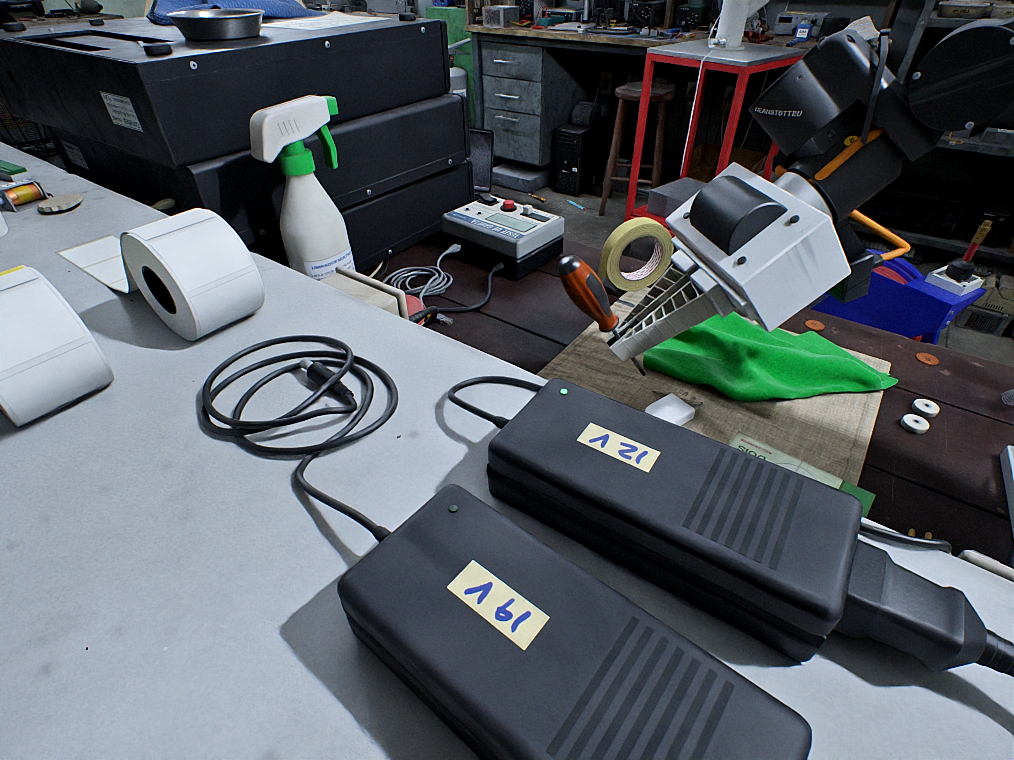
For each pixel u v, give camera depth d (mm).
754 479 194
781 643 174
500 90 3088
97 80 524
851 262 432
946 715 164
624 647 148
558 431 214
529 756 129
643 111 2212
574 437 212
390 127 700
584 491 192
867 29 2188
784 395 545
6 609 192
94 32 660
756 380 555
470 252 785
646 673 143
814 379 569
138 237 285
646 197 3232
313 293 367
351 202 696
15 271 255
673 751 129
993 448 501
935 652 161
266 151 499
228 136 553
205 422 261
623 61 3233
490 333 656
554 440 210
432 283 724
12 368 237
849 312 1582
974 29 304
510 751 131
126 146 563
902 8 2415
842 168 375
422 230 838
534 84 2945
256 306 331
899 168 376
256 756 157
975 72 313
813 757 156
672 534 178
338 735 161
